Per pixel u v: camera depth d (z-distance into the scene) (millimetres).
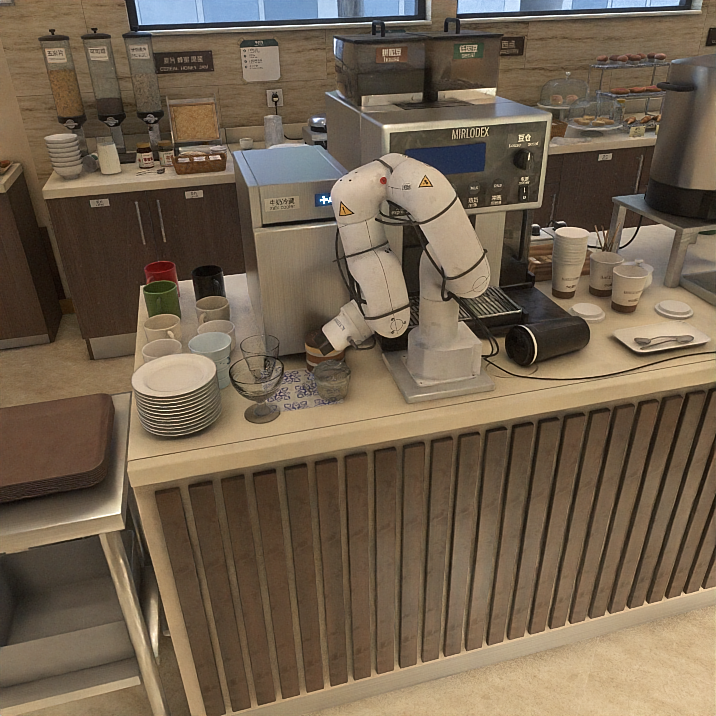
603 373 1360
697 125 1609
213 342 1353
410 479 1307
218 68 3374
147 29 3286
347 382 1270
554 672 1733
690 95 1599
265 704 1562
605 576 1646
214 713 1506
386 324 1156
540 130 1281
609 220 3617
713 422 1465
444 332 1279
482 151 1270
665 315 1578
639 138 3411
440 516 1382
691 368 1369
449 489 1350
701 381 1380
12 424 1360
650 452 1467
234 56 3366
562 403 1306
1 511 1179
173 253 3073
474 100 1436
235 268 3188
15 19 3052
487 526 1437
